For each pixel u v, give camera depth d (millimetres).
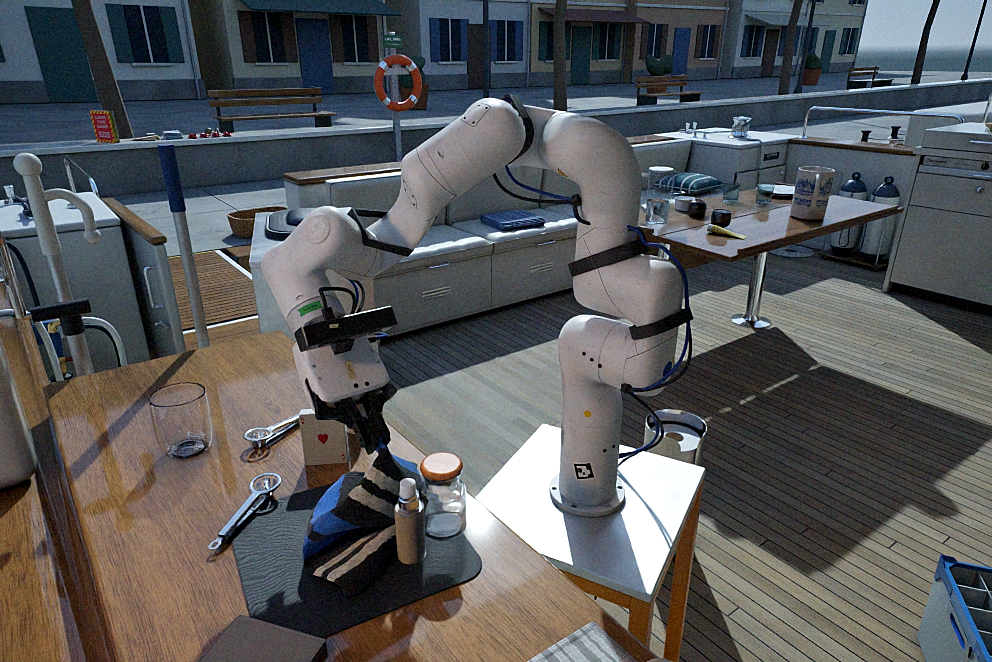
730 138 5206
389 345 3524
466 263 3684
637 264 901
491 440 2667
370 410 865
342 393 832
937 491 2376
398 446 1064
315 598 769
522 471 1171
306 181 3610
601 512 1056
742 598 1909
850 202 3423
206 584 793
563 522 1045
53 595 860
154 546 854
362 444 829
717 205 3358
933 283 4066
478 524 890
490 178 4111
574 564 961
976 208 3805
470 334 3661
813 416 2850
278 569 812
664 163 5055
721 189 5076
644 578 936
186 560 830
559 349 1003
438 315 3679
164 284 2577
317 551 818
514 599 770
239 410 1171
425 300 3594
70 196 1233
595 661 692
